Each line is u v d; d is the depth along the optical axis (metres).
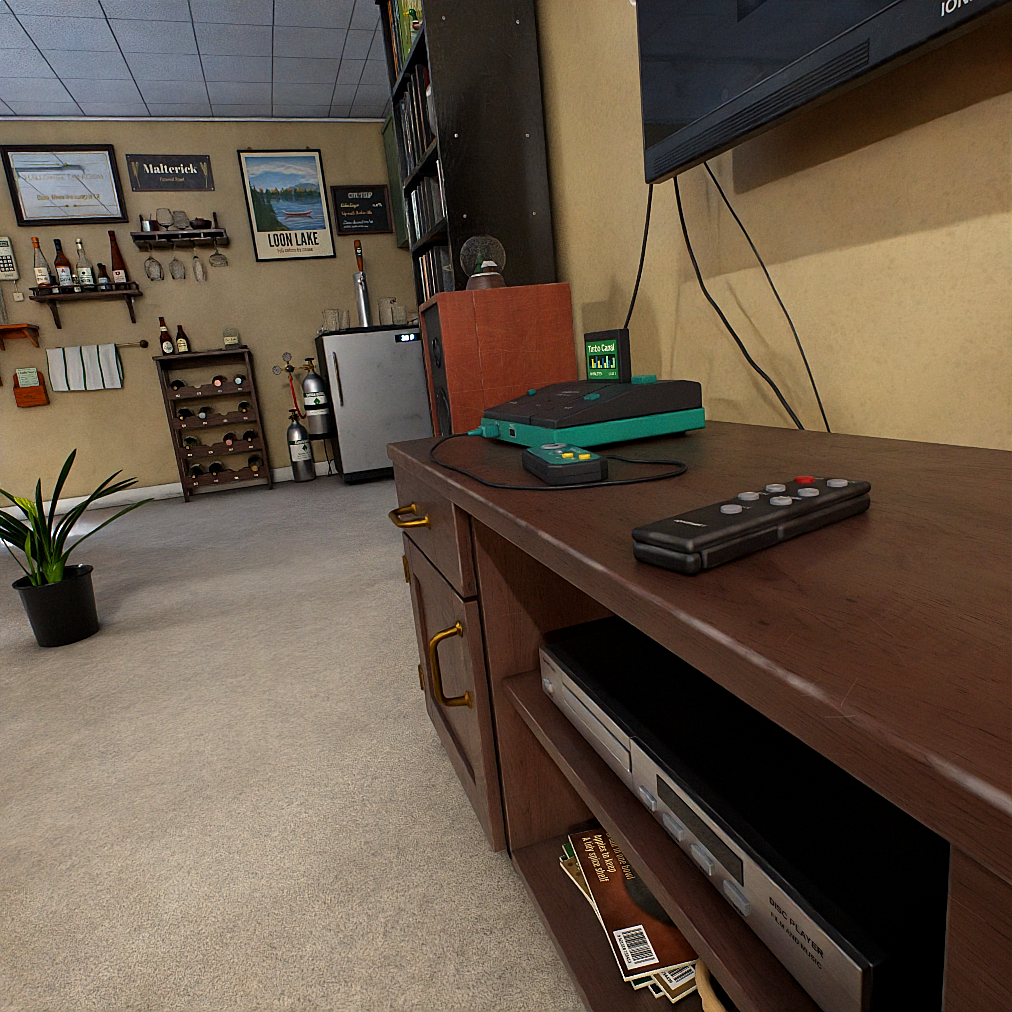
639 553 0.399
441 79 1.405
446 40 1.395
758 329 0.982
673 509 0.516
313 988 0.781
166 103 3.742
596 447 0.857
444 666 1.017
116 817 1.131
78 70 3.254
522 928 0.833
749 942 0.425
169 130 3.946
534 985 0.757
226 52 3.225
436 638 0.812
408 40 1.620
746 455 0.702
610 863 0.792
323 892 0.923
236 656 1.737
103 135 3.847
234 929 0.876
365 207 4.353
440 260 1.670
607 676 0.651
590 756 0.633
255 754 1.277
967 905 0.201
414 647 1.680
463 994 0.755
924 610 0.300
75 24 2.846
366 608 1.984
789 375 0.939
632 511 0.523
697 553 0.371
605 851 0.812
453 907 0.875
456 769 1.023
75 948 0.872
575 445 0.811
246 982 0.798
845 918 0.363
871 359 0.807
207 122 4.001
